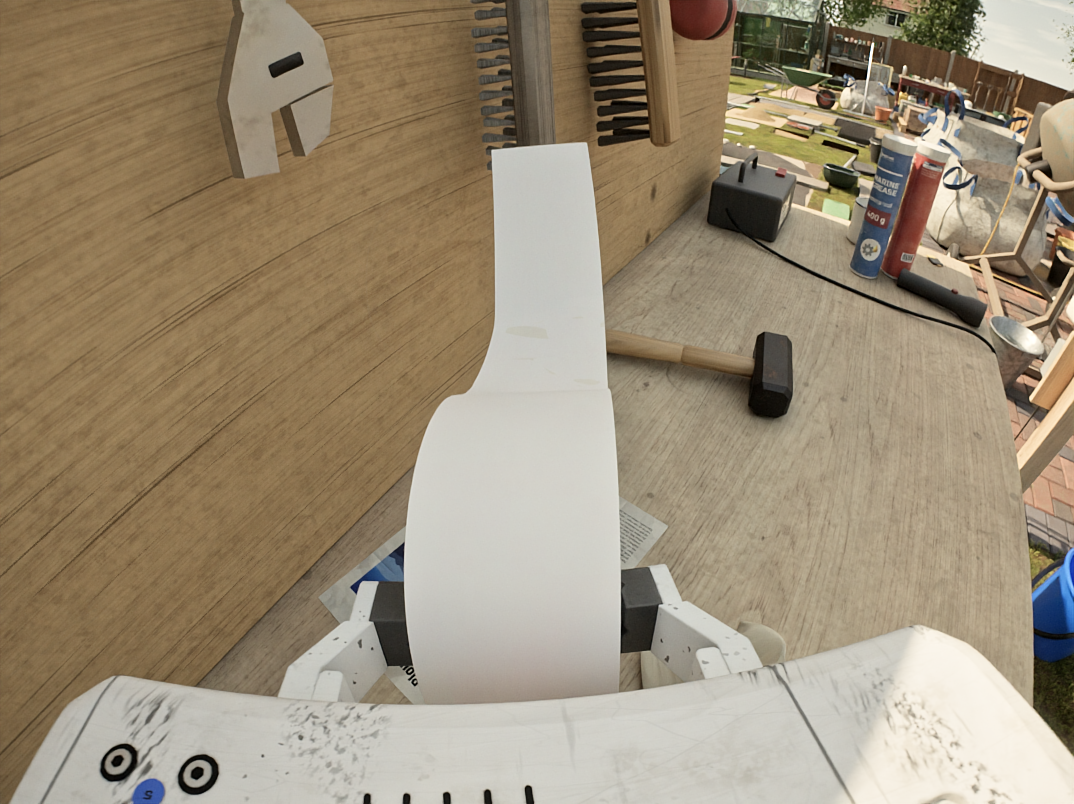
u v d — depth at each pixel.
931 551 0.359
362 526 0.416
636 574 0.128
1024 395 1.712
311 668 0.096
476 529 0.115
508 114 0.384
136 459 0.226
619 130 0.494
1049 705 0.822
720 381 0.535
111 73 0.144
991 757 0.055
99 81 0.142
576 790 0.066
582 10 0.393
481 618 0.110
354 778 0.066
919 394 0.508
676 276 0.705
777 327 0.609
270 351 0.287
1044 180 1.482
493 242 0.441
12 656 0.173
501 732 0.076
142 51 0.151
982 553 0.349
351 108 0.263
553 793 0.065
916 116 6.119
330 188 0.277
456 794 0.065
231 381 0.268
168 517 0.254
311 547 0.377
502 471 0.123
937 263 0.764
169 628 0.271
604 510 0.114
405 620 0.114
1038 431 1.060
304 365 0.315
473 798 0.065
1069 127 1.314
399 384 0.406
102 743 0.062
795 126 5.382
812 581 0.356
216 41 0.177
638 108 0.439
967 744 0.059
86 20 0.124
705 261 0.740
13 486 0.165
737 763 0.067
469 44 0.314
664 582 0.124
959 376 0.530
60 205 0.150
